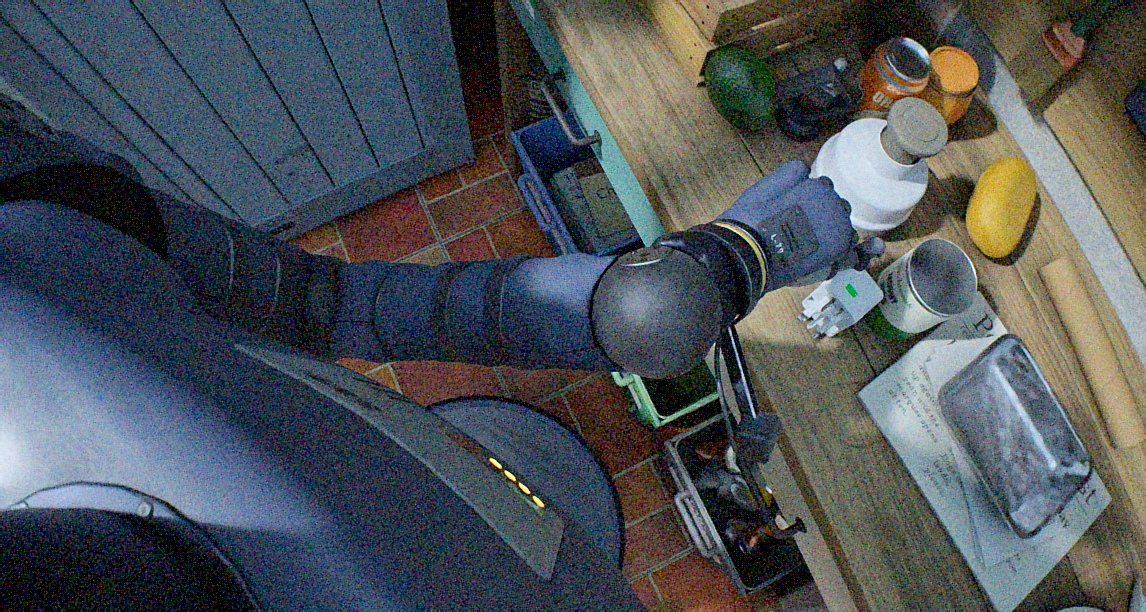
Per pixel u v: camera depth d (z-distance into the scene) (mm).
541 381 1510
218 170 1171
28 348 114
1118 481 608
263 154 1196
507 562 167
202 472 110
